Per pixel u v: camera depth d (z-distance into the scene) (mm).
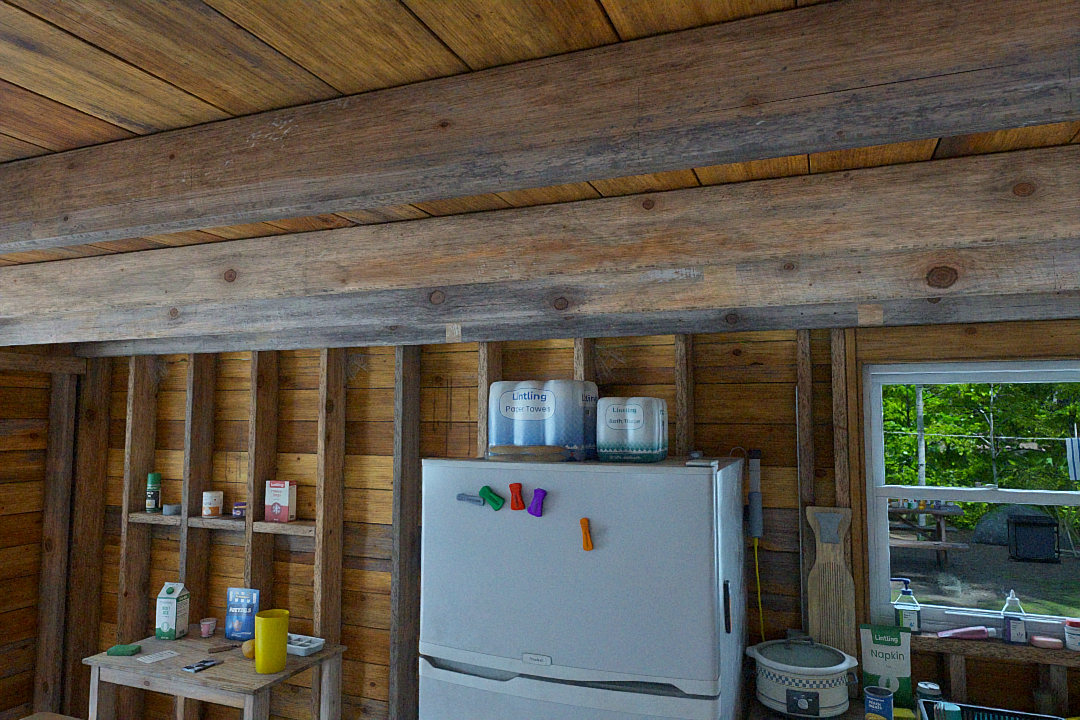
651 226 1489
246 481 3628
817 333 2676
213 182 1129
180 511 3651
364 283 1745
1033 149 1246
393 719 3049
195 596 3590
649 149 868
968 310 2328
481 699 2013
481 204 1598
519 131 935
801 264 1960
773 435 2707
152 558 3826
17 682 3716
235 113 1116
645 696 1849
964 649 2302
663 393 2873
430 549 2134
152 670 2848
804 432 2527
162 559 3799
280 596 3499
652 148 867
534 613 1964
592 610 1907
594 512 1925
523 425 2371
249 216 1107
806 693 2150
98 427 3957
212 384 3726
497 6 820
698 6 821
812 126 800
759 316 2570
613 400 2279
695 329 2651
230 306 2709
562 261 1557
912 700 2281
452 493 2107
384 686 3248
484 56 935
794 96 809
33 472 3819
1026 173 1247
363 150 1026
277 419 3578
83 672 3840
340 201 1037
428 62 952
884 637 2299
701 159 856
